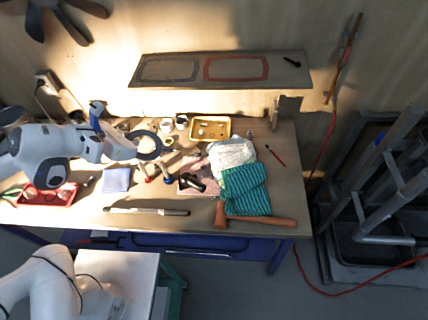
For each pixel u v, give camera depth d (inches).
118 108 53.20
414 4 32.89
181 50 41.01
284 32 37.16
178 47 40.62
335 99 41.46
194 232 39.04
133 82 37.21
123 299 36.93
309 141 56.70
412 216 67.91
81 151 25.17
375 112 48.15
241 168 40.84
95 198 43.02
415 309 58.58
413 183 31.45
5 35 41.52
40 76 45.42
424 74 40.85
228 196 39.87
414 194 32.27
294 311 60.25
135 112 53.78
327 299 61.18
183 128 50.88
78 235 68.53
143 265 40.07
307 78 34.41
